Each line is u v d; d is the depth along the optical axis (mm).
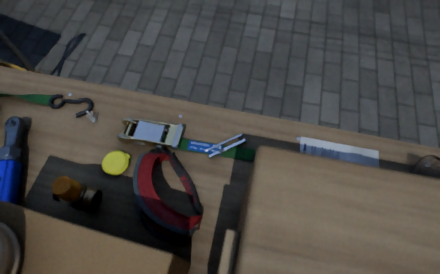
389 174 270
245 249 242
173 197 515
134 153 553
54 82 628
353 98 1517
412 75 1584
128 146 560
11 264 274
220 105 1501
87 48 1675
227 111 595
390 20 1773
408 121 1455
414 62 1625
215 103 1507
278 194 262
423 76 1581
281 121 584
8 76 636
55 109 598
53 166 542
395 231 247
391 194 262
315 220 252
